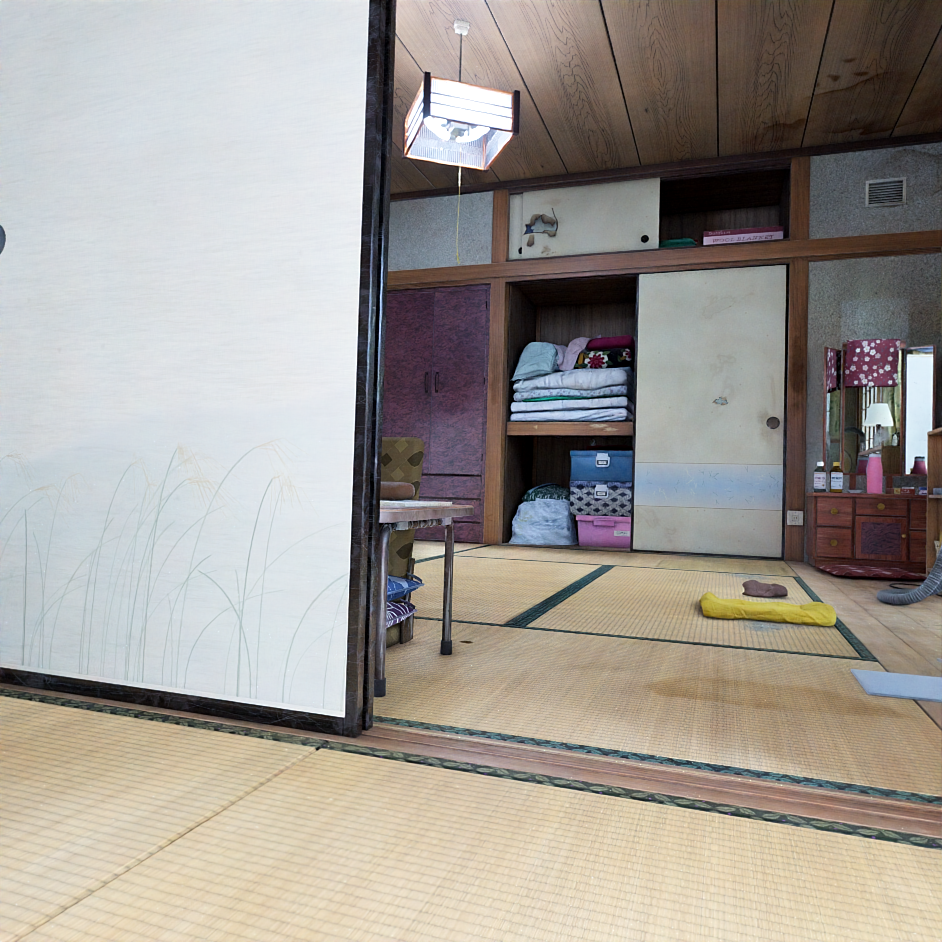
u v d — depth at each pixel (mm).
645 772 974
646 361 4508
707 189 4818
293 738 1056
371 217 1089
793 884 700
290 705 1104
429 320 4987
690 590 2800
